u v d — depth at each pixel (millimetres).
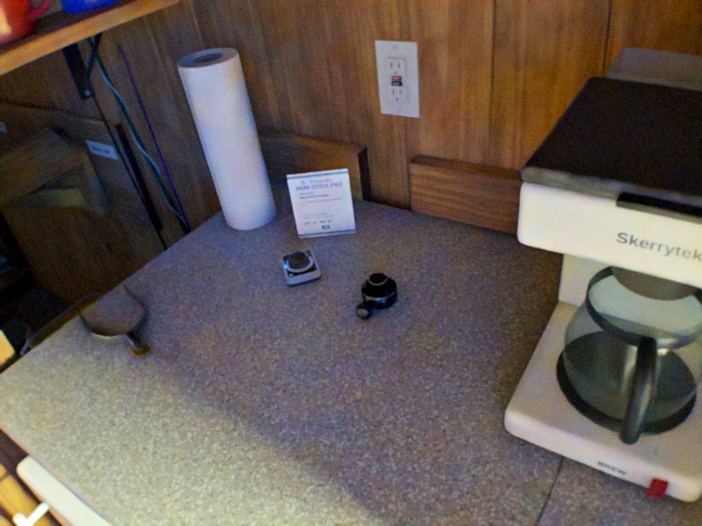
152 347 737
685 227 336
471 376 629
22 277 2391
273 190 1043
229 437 606
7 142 1731
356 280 793
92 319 801
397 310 732
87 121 1374
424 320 710
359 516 516
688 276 353
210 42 1017
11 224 2232
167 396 665
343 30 845
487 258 796
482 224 860
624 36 633
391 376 644
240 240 918
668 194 331
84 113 1409
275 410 626
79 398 680
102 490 571
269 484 554
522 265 774
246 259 871
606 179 350
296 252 816
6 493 809
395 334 697
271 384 658
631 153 371
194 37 1032
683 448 481
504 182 796
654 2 592
